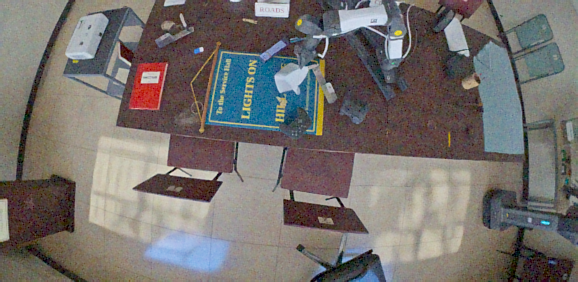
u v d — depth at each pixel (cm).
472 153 90.0
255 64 97.1
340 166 114.8
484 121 93.7
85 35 85.5
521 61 165.9
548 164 121.9
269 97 94.1
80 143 162.4
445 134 91.9
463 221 151.5
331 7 99.2
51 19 171.0
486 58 102.3
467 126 93.0
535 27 129.7
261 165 162.0
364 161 163.1
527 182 149.6
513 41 175.1
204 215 153.9
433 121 93.2
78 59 92.7
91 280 136.0
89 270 138.2
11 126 138.2
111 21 97.3
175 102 93.4
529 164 151.3
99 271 138.9
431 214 153.9
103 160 160.1
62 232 144.0
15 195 86.8
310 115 92.8
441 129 92.4
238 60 97.4
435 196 157.0
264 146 164.8
